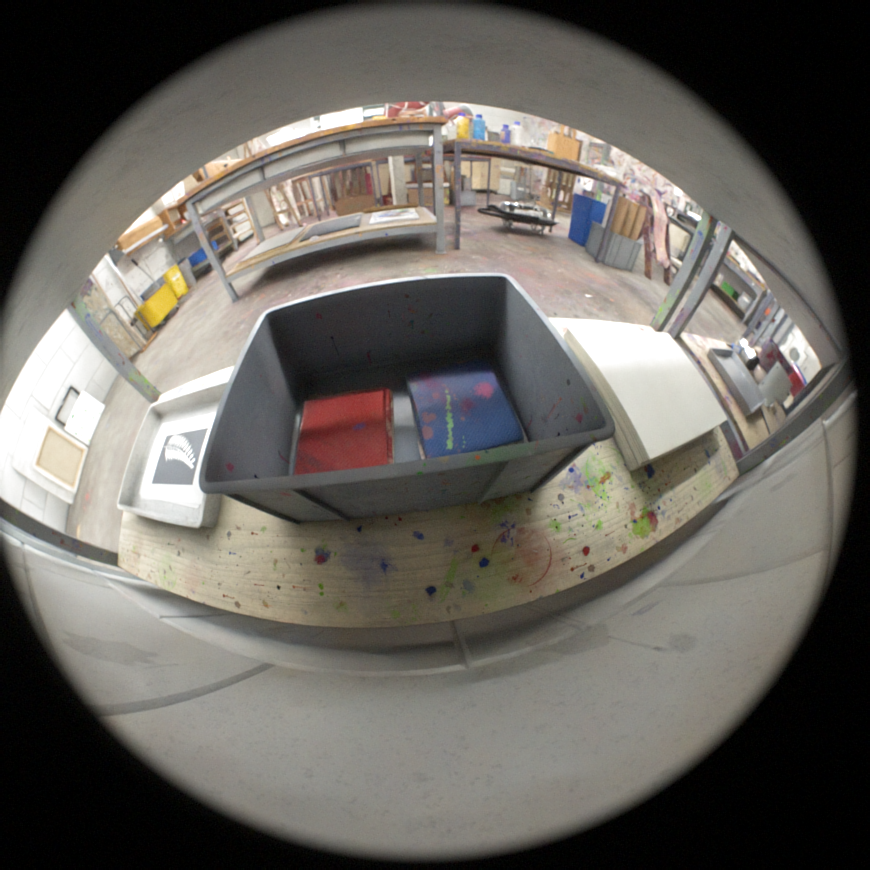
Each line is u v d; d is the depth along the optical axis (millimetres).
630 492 302
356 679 158
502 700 100
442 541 298
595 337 405
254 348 282
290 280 1224
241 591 255
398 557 289
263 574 273
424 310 366
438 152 691
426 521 312
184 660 93
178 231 1297
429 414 364
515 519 305
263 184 744
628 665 77
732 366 462
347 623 243
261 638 241
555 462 224
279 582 269
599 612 202
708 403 310
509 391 404
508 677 133
